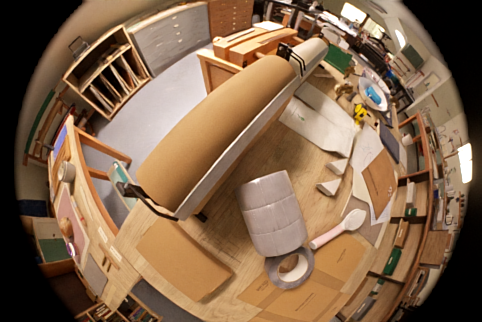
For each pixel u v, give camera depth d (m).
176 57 1.567
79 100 0.960
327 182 0.318
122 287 0.209
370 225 0.315
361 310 0.390
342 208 0.331
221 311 0.232
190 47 1.584
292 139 0.378
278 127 0.385
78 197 0.272
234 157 0.212
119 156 0.996
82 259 0.195
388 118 0.474
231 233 0.303
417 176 0.692
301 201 0.333
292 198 0.230
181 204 0.171
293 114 0.390
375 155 0.384
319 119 0.404
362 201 0.337
